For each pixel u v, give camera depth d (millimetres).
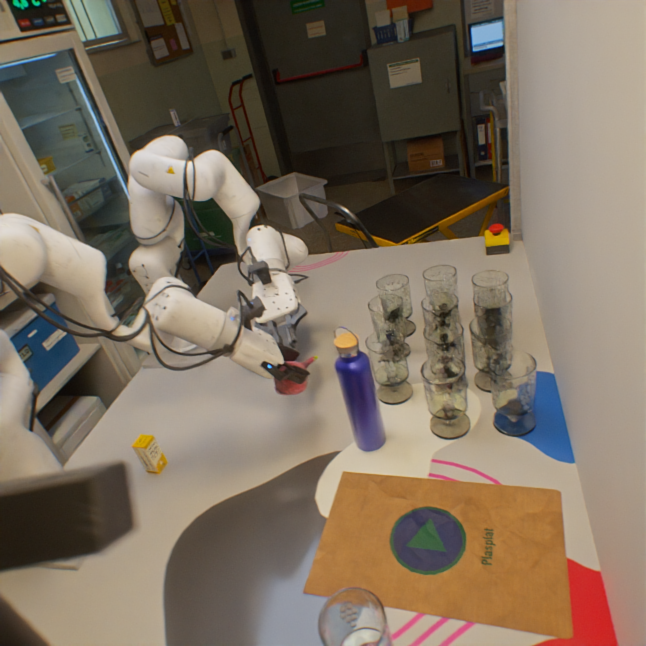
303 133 5063
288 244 1227
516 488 887
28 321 2049
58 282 824
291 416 1168
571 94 712
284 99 4920
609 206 554
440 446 1003
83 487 179
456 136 4525
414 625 737
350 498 944
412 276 1590
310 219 4321
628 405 535
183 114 4223
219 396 1288
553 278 1012
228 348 908
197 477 1071
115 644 808
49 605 891
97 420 2386
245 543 912
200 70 4521
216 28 4458
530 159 1259
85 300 858
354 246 3742
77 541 177
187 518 987
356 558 842
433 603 756
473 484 912
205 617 813
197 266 4053
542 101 990
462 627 721
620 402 566
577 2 636
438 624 731
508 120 1477
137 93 3672
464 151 4043
